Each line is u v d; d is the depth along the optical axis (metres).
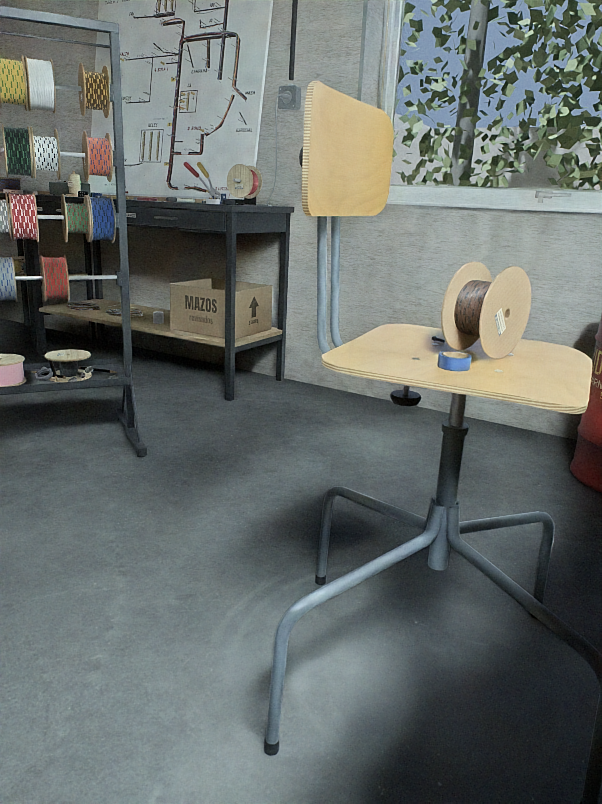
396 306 2.586
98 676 1.097
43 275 1.856
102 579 1.372
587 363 0.986
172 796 0.885
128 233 3.273
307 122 0.793
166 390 2.709
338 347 0.965
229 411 2.479
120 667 1.120
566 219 2.177
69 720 1.004
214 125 2.701
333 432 2.304
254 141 2.605
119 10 2.914
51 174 3.469
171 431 2.244
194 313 2.664
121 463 1.961
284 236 2.722
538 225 2.229
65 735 0.976
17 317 3.940
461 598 1.361
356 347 0.978
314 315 2.802
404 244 2.505
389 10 2.462
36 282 3.077
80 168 3.342
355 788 0.909
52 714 1.014
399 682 1.114
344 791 0.904
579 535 1.648
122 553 1.474
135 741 0.971
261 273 2.897
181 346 3.269
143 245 3.238
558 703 1.083
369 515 1.705
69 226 1.870
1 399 2.501
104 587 1.344
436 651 1.196
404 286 2.547
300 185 2.683
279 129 2.672
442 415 2.543
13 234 1.802
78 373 2.011
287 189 2.721
